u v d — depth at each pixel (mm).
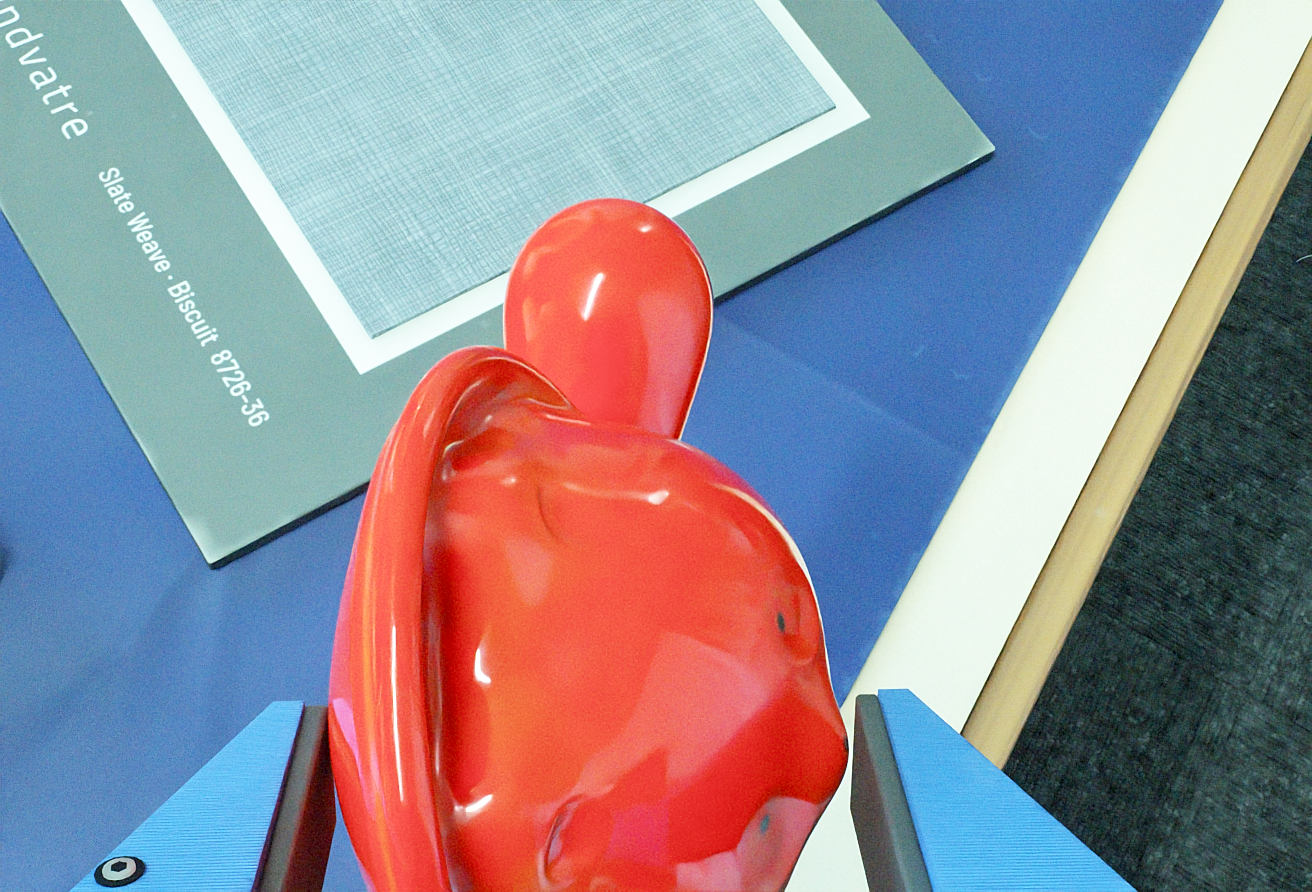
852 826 344
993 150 412
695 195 396
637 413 197
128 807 327
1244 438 1451
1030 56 431
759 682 150
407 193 385
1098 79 431
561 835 140
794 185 400
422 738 129
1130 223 415
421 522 135
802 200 399
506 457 147
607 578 145
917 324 394
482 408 155
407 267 377
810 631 160
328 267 374
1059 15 438
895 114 412
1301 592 1396
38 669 336
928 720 153
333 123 390
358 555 137
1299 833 1310
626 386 195
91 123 384
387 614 131
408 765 128
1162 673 1351
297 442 358
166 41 395
